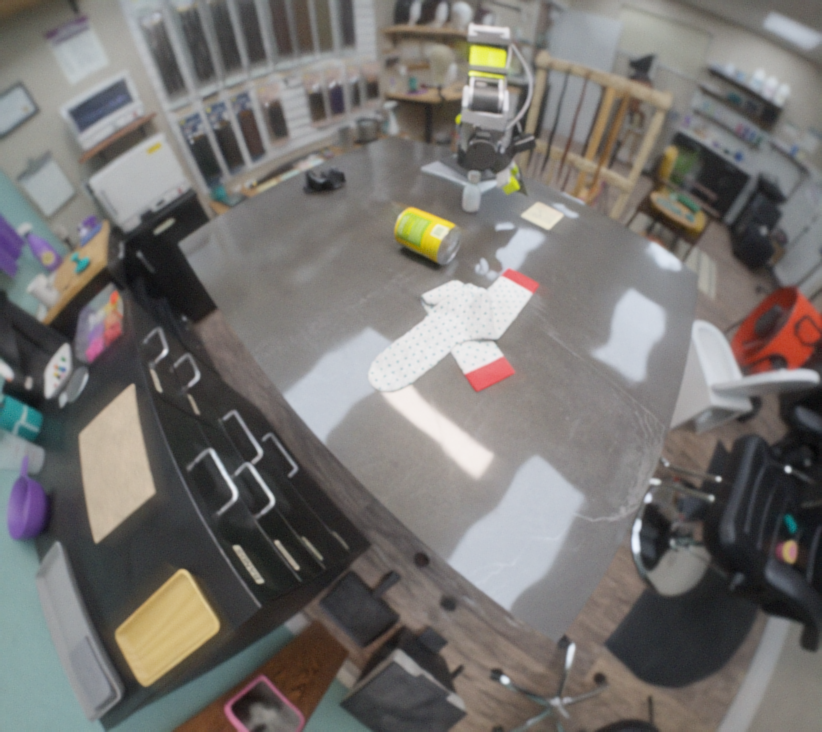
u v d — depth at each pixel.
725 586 0.424
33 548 0.176
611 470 0.322
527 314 0.449
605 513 0.296
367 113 1.778
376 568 0.938
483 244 0.539
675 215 1.358
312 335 0.428
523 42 1.907
